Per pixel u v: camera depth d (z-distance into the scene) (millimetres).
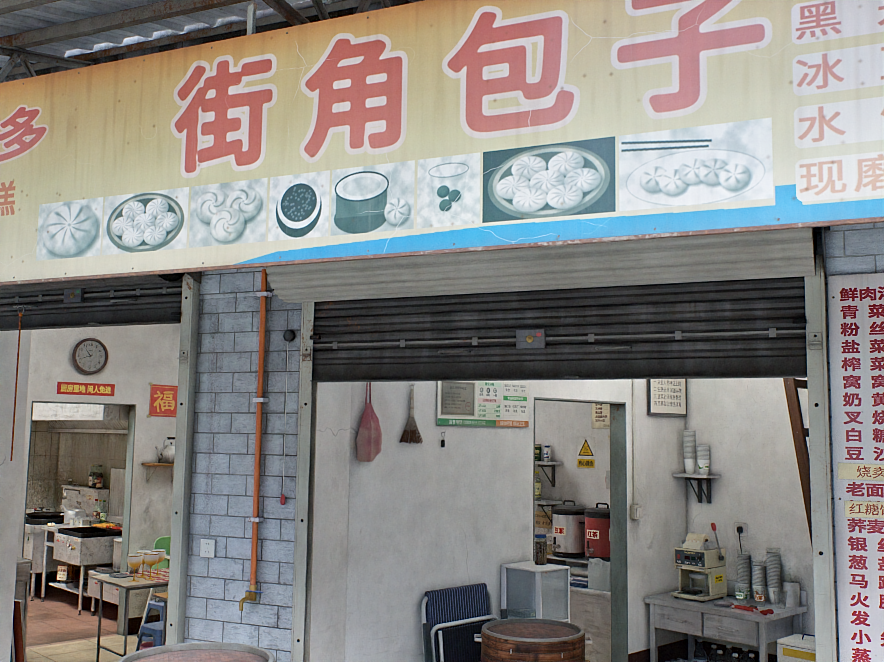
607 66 2413
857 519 3238
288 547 4202
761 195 2219
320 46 2795
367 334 4103
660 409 6360
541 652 4372
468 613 4900
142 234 3007
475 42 2580
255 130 2863
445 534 4902
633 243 3307
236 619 4276
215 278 4534
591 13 2447
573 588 6447
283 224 2783
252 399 4369
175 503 4423
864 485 3240
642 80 2370
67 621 8899
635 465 6126
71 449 11404
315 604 4165
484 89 2553
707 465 6343
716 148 2275
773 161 2216
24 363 5395
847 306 3323
